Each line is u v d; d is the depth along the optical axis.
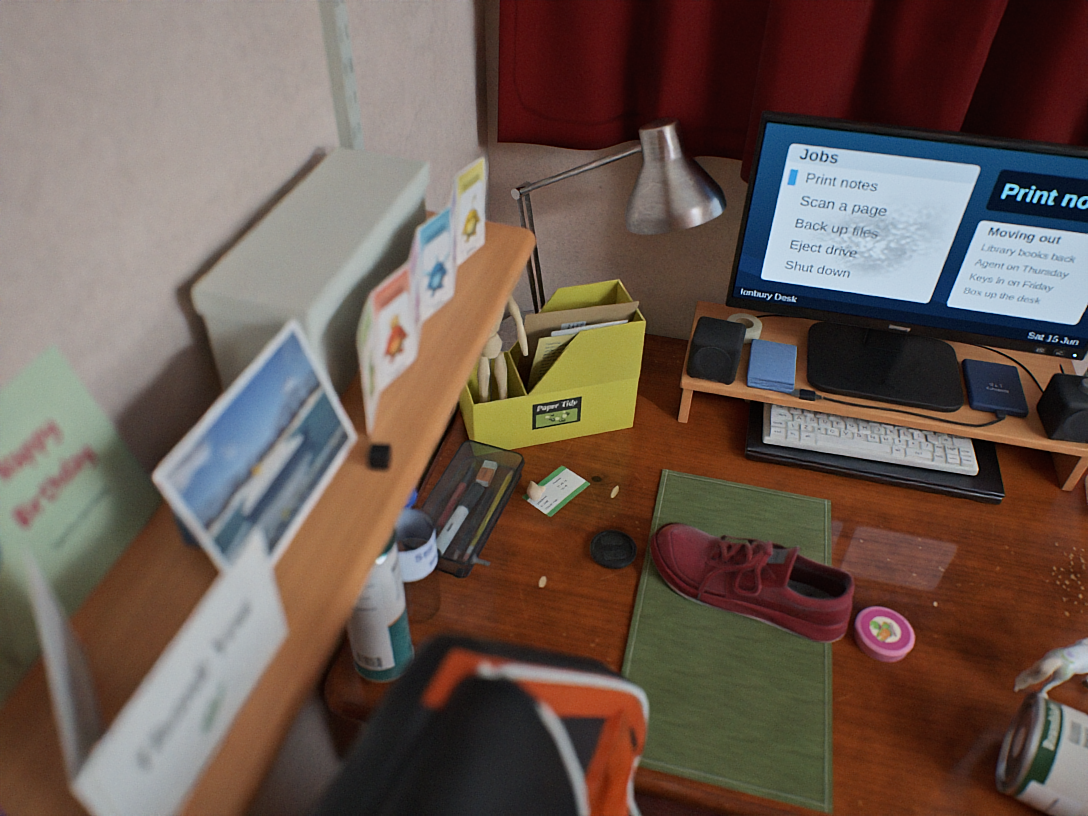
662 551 1.069
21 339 0.509
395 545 0.856
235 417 0.551
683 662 0.994
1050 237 1.065
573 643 1.015
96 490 0.561
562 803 0.465
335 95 0.832
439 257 0.778
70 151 0.520
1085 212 1.035
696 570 1.043
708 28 1.137
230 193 0.695
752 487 1.208
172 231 0.630
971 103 1.145
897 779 0.898
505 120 1.262
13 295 0.497
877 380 1.236
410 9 0.983
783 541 1.134
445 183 1.209
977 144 1.016
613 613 1.048
